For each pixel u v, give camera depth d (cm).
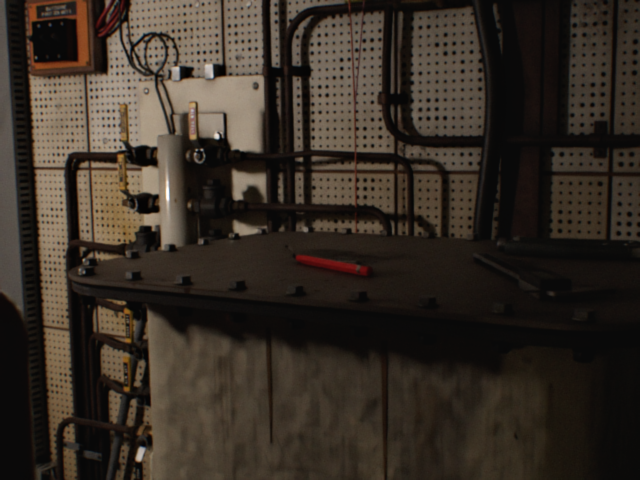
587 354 62.1
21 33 160.9
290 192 133.7
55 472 171.7
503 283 78.4
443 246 105.0
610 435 74.4
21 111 164.2
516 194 117.7
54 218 163.6
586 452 71.0
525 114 115.8
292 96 132.1
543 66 114.1
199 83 141.1
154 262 94.5
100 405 161.2
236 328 84.0
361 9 124.2
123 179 137.2
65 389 167.8
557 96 113.6
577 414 70.1
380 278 82.0
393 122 124.7
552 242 97.6
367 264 91.1
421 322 67.2
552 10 112.6
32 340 170.4
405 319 68.0
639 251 91.4
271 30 135.2
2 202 164.0
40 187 164.5
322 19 130.5
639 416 86.3
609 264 89.0
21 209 163.0
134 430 149.1
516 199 117.8
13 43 159.5
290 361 81.4
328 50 130.7
